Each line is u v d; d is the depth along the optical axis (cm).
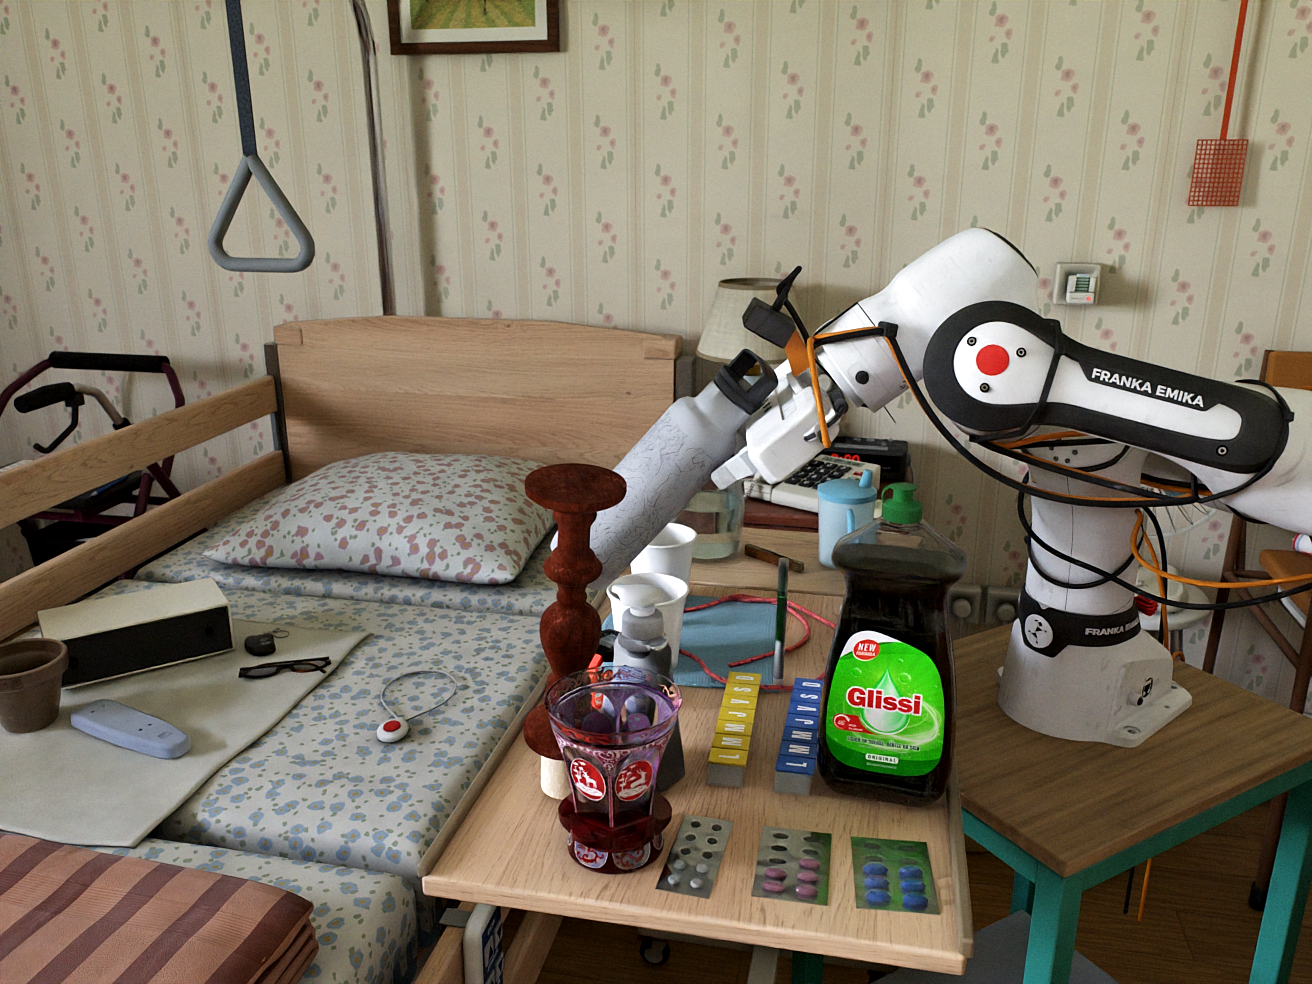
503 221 236.7
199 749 136.2
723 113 219.9
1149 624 195.7
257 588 191.7
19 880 100.9
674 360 226.2
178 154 248.4
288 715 144.8
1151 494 84.6
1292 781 111.5
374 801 125.9
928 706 84.9
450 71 229.1
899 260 221.3
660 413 229.9
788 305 93.9
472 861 81.5
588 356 229.4
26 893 99.3
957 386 79.6
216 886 100.1
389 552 187.8
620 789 78.0
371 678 154.8
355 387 243.6
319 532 190.3
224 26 236.7
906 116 212.6
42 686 138.1
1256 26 195.4
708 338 216.2
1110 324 216.4
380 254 235.2
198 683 153.1
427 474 207.9
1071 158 208.6
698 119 221.3
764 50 214.5
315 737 139.7
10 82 251.9
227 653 162.1
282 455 251.7
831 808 87.9
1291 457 77.2
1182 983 170.1
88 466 189.7
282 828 122.0
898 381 91.3
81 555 189.4
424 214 240.1
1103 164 207.8
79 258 262.3
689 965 174.0
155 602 159.7
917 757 86.5
